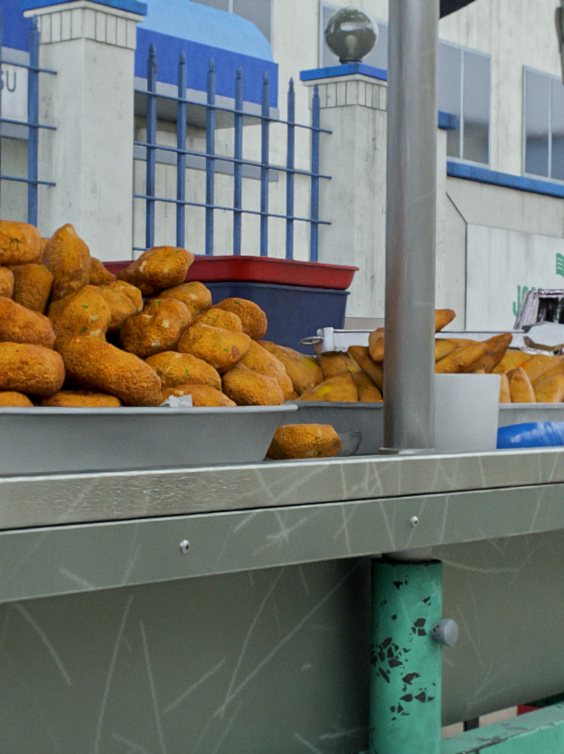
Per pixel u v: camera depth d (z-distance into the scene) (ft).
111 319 3.310
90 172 21.657
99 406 2.883
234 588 3.208
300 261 5.762
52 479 2.453
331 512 3.025
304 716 3.390
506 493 3.526
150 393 2.982
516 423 4.278
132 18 22.148
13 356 2.747
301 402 4.262
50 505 2.449
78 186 21.567
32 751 2.788
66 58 21.733
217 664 3.169
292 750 3.359
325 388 4.378
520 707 12.245
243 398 3.270
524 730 3.794
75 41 21.628
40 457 2.718
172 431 2.858
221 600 3.177
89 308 3.187
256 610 3.263
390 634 3.460
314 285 5.885
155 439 2.836
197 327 3.324
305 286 5.857
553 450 3.672
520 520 3.575
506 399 4.414
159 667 3.038
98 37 21.701
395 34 3.496
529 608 4.126
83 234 21.563
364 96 26.515
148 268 3.504
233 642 3.207
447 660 3.824
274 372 3.472
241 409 2.953
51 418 2.698
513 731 3.782
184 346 3.297
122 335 3.325
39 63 22.061
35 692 2.792
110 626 2.935
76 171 21.594
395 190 3.490
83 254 3.336
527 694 4.121
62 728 2.843
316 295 5.899
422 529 3.268
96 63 21.730
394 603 3.456
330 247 26.719
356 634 3.534
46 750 2.813
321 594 3.434
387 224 3.511
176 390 3.109
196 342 3.285
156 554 2.649
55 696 2.829
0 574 2.385
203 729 3.138
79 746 2.876
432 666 3.472
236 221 24.926
